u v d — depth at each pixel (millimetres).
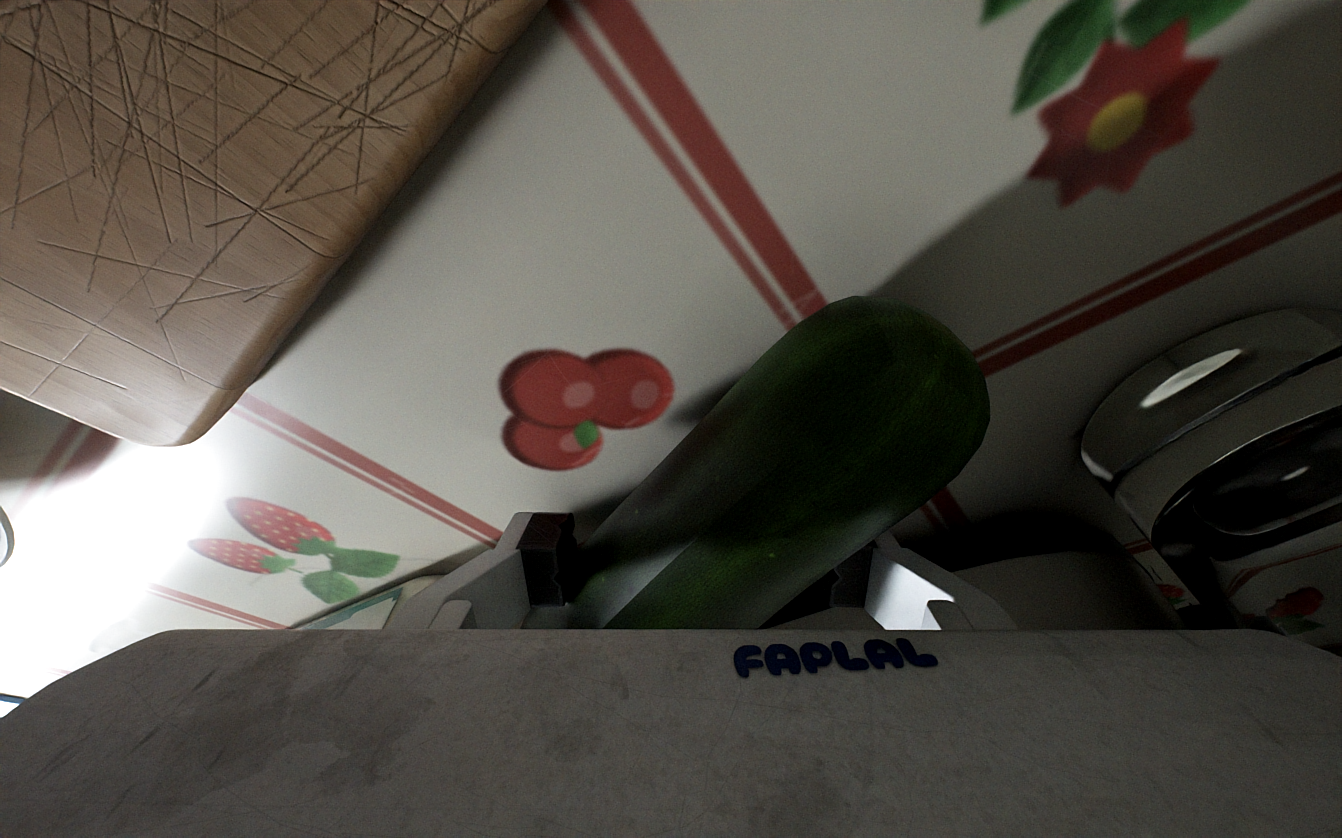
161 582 173
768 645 76
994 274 100
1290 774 58
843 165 85
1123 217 92
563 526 123
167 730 66
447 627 91
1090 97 79
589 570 119
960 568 145
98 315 84
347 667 74
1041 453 136
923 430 73
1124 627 123
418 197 87
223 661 76
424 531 156
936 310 105
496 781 59
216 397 97
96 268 78
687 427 127
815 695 68
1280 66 77
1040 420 128
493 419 124
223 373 92
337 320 104
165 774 61
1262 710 65
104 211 72
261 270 79
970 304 104
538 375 115
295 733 65
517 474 138
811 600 165
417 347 109
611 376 115
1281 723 63
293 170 69
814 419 77
